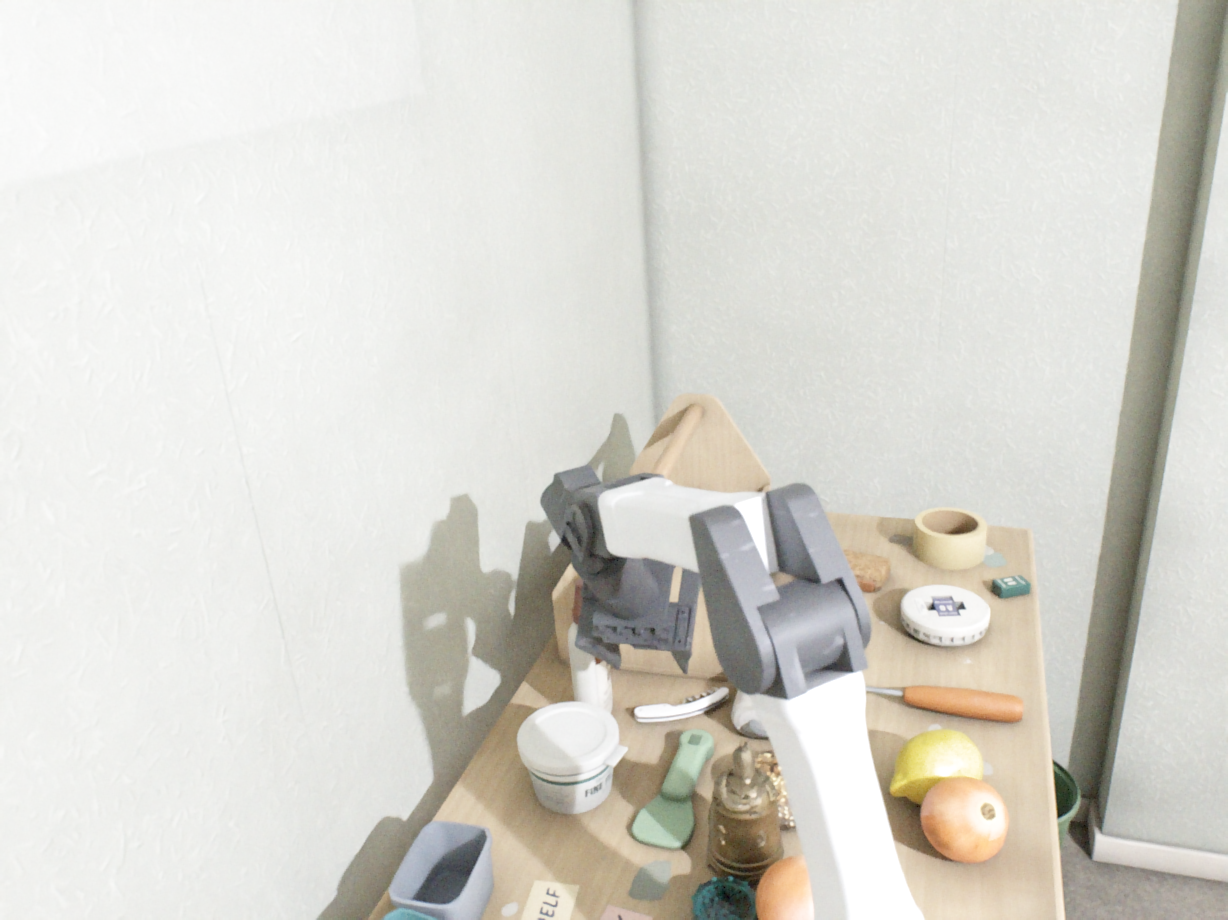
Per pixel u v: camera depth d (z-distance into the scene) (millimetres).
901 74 1614
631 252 1775
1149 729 1837
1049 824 1029
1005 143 1609
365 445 1009
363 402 1000
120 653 721
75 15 644
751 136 1722
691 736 1156
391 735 1099
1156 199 1577
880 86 1630
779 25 1638
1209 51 1477
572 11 1438
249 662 860
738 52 1674
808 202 1739
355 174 958
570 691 1281
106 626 707
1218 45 1470
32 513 642
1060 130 1578
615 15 1609
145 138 709
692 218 1811
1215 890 1891
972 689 1181
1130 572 1832
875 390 1838
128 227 700
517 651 1416
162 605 758
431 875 1004
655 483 865
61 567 667
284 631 904
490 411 1278
